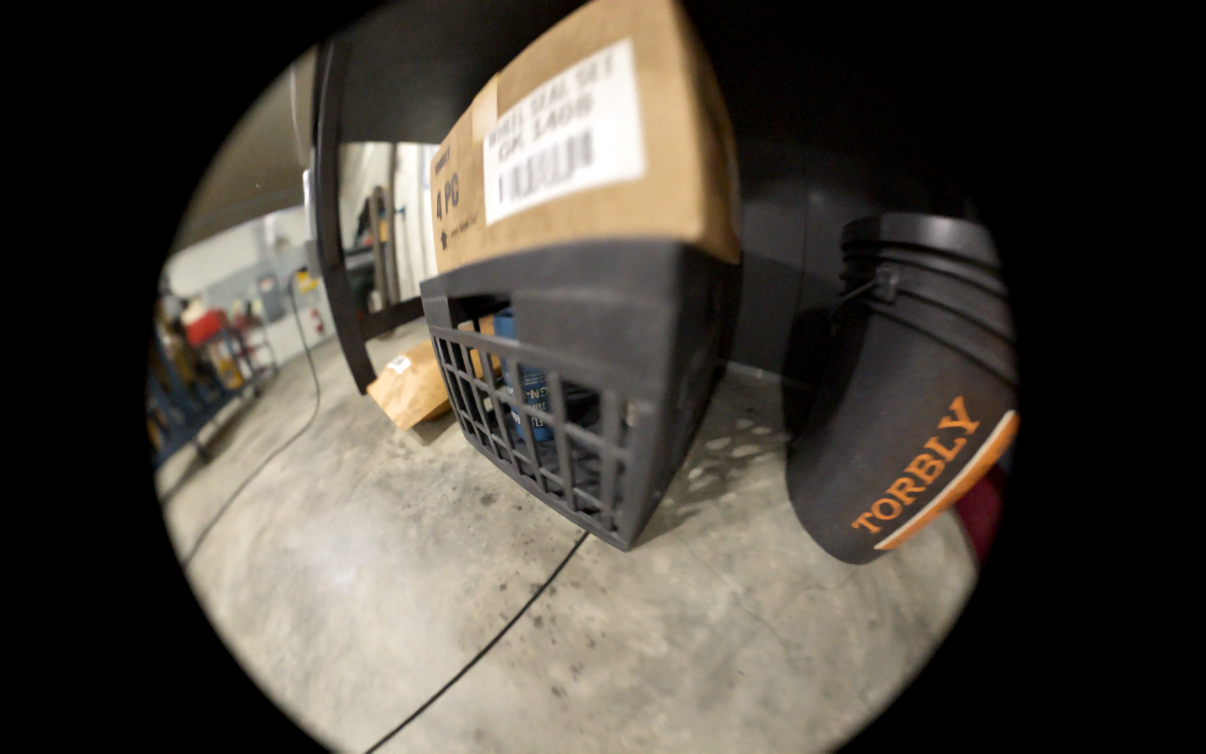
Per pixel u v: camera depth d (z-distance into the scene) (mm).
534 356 155
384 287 1229
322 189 165
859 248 93
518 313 145
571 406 448
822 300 328
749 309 463
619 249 87
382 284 1203
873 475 97
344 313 441
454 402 341
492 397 228
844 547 117
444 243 230
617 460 154
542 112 78
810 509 177
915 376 56
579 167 93
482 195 150
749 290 441
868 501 98
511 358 174
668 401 123
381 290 1218
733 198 143
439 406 411
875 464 96
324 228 244
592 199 101
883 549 72
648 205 86
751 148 240
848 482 127
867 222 65
